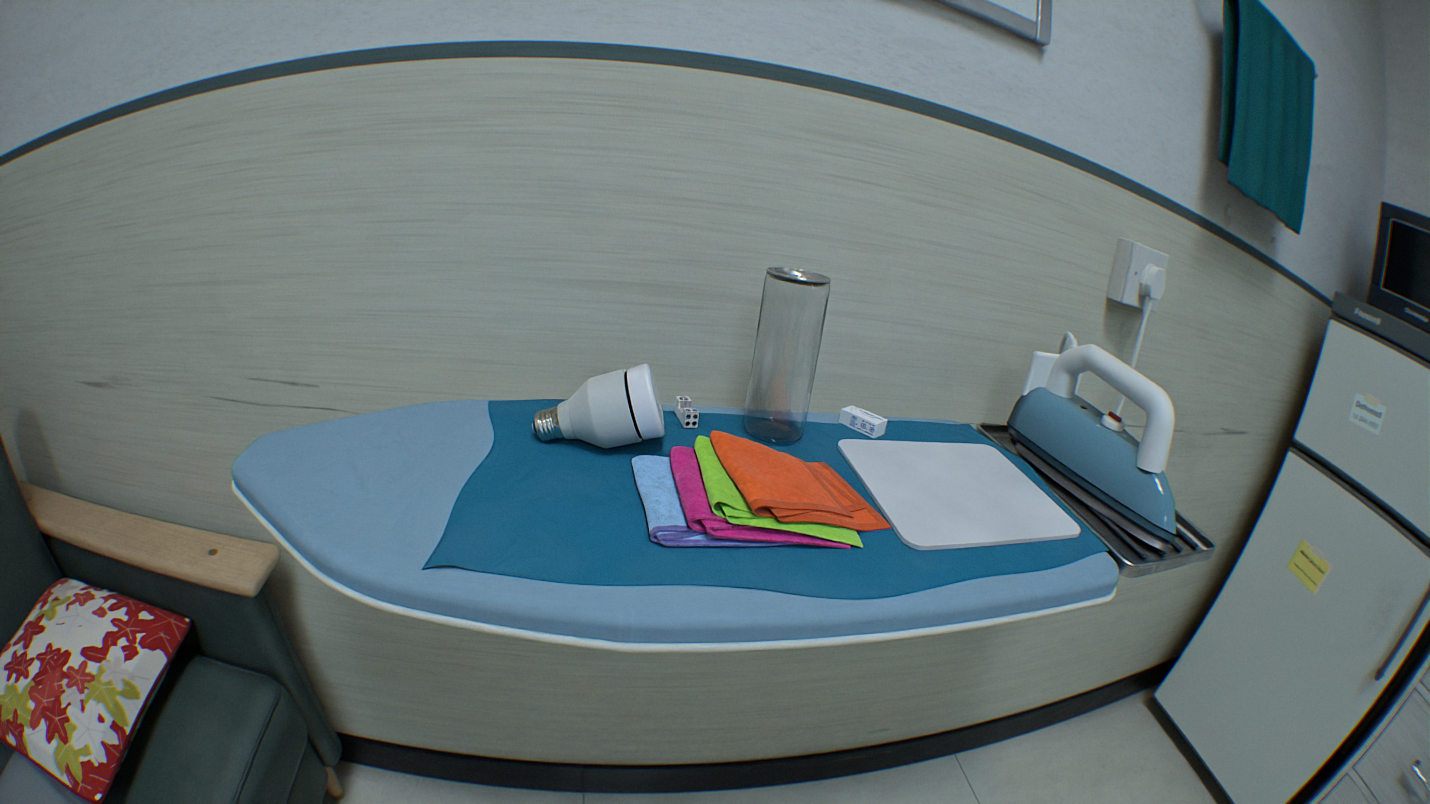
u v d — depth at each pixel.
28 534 0.383
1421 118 0.428
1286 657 0.692
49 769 0.204
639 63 0.483
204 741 0.416
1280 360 0.777
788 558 0.365
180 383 0.519
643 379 0.444
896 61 0.508
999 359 0.665
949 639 0.869
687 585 0.331
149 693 0.393
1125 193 0.595
